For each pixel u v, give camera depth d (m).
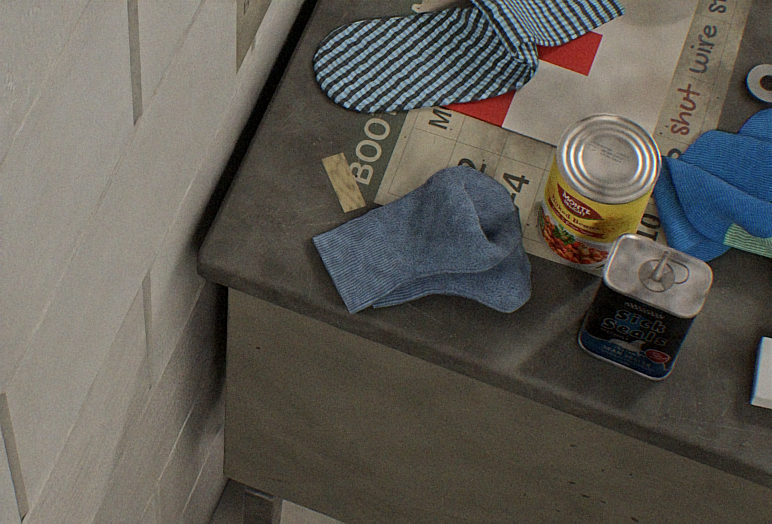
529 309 1.489
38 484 1.352
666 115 1.572
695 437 1.437
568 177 1.429
